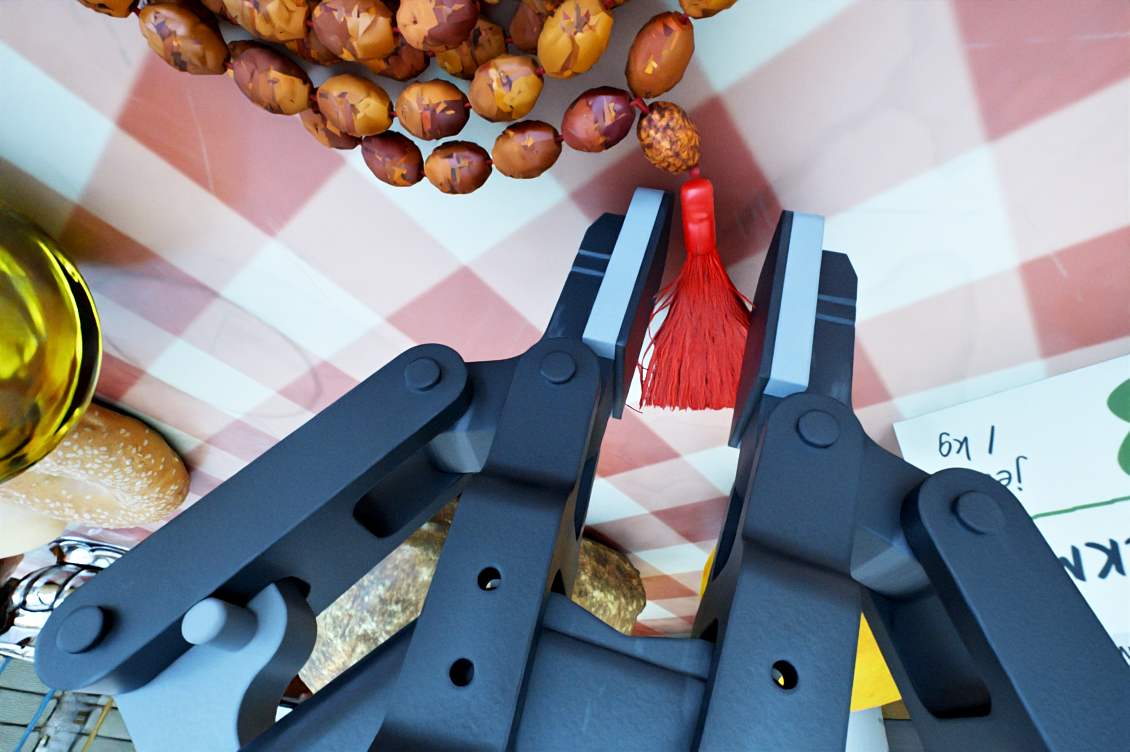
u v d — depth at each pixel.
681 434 0.172
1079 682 0.055
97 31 0.095
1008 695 0.056
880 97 0.088
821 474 0.067
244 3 0.073
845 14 0.079
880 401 0.147
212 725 0.064
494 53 0.083
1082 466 0.123
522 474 0.069
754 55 0.085
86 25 0.095
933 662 0.074
